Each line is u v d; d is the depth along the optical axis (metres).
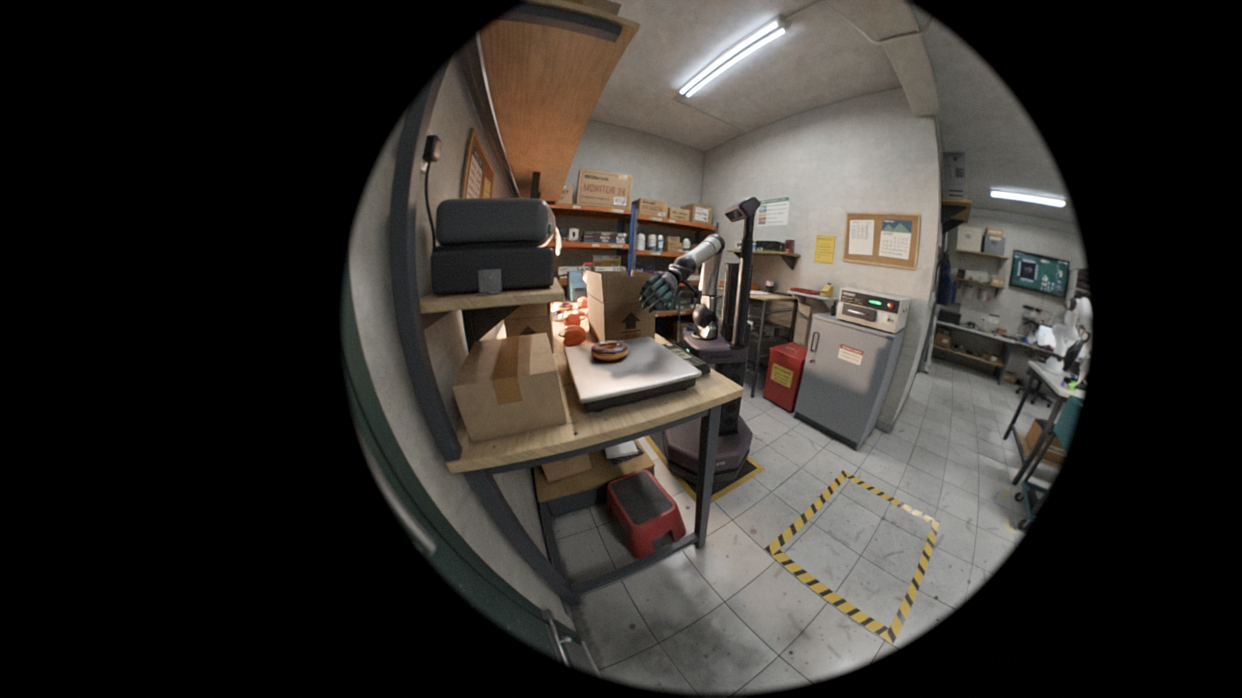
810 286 2.210
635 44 1.111
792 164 2.159
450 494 0.218
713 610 0.554
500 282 0.318
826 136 1.809
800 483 1.242
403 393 0.178
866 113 1.461
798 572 0.706
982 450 1.225
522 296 0.314
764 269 2.632
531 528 0.582
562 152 0.755
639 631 0.437
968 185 2.193
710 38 1.088
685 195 3.243
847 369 1.528
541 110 0.451
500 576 0.228
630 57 1.251
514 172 0.862
